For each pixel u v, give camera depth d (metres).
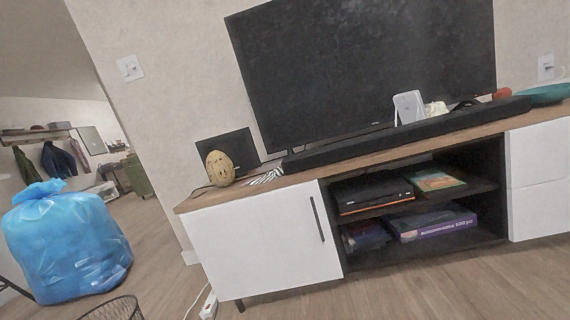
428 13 0.734
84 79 3.793
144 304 1.081
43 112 4.020
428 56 0.769
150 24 0.986
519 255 0.766
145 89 1.063
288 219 0.693
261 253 0.731
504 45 0.947
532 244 0.793
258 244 0.722
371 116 0.831
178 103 1.074
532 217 0.655
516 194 0.639
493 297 0.657
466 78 0.782
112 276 1.299
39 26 2.234
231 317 0.858
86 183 4.431
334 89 0.811
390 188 0.728
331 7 0.742
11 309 1.404
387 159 0.633
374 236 0.826
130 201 3.931
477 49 0.757
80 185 4.310
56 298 1.236
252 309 0.866
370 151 0.662
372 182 0.817
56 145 4.086
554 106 0.610
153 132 1.118
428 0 0.725
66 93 4.177
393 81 0.795
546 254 0.741
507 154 0.619
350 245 0.837
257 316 0.828
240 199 0.683
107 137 5.166
